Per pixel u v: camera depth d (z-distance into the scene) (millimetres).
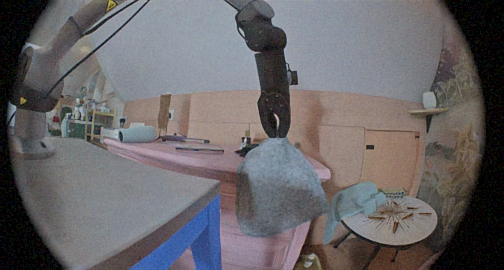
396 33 344
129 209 52
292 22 531
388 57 472
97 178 72
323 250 585
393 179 602
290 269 256
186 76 890
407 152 585
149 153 381
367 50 505
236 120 888
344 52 566
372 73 586
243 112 882
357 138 695
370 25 396
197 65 815
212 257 102
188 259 324
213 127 923
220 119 916
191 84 935
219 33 641
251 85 860
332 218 500
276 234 253
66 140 151
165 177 121
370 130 698
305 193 264
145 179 104
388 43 415
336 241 629
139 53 779
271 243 279
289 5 466
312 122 775
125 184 82
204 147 431
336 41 538
